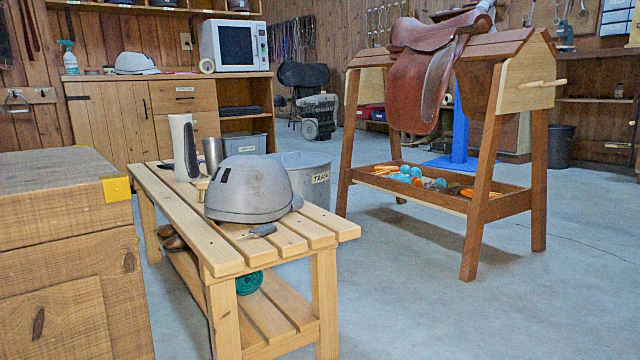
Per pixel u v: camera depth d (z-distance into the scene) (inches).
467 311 55.91
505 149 140.52
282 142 208.95
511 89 58.37
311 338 44.00
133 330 31.17
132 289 30.53
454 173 83.46
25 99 114.35
